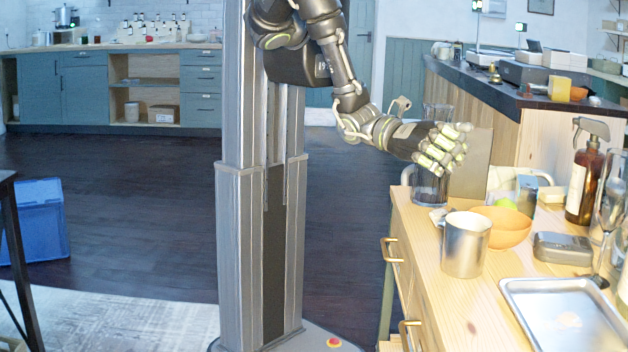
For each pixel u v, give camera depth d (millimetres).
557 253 829
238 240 1412
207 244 2876
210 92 5016
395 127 925
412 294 895
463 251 775
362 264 2721
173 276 2509
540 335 631
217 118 5093
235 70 1309
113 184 3752
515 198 1075
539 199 1138
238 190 1371
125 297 2283
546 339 621
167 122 5188
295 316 1666
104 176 3919
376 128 926
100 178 3869
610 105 2287
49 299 2191
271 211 1476
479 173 1123
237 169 1360
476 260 777
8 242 1388
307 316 2234
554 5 5215
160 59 5516
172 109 5145
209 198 3563
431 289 761
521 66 2571
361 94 946
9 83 5200
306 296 2395
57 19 5102
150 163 4288
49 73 4993
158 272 2537
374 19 5464
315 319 2213
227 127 1372
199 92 5528
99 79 5005
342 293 2431
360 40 5534
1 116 5127
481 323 671
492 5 5165
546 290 745
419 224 999
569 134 2228
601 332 625
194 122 5103
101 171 4034
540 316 676
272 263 1527
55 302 2174
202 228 3080
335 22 893
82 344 1906
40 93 5056
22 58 4942
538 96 2327
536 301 715
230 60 1315
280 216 1508
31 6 5368
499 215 943
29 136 5072
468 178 1132
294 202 1539
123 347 1922
